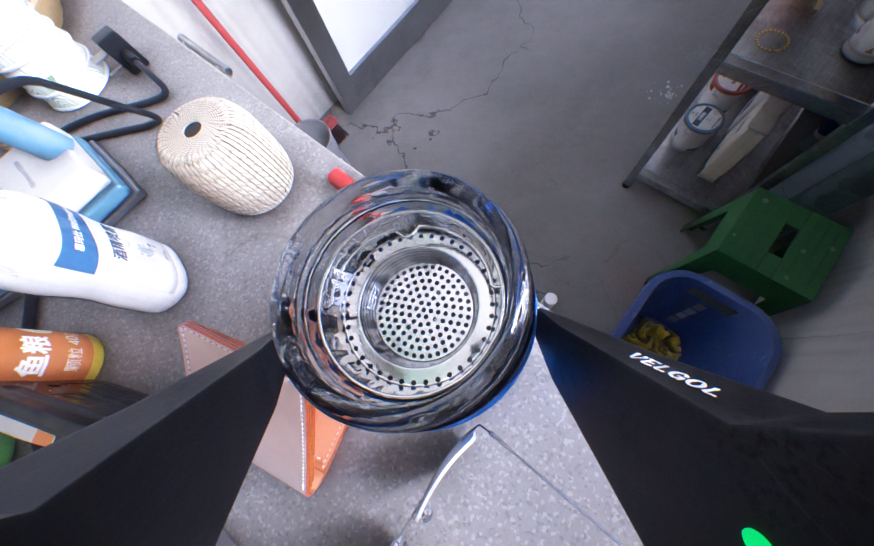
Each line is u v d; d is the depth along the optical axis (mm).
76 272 196
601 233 1098
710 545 50
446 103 1358
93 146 325
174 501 54
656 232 1072
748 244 734
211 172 219
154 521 50
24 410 178
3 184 273
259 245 271
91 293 213
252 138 230
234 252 273
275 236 271
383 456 209
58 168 269
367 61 1324
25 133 252
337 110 1436
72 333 255
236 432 68
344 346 101
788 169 737
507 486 194
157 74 357
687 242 1048
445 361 99
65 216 203
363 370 98
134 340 262
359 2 1175
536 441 199
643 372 60
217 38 993
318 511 205
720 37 1256
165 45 370
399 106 1391
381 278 117
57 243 187
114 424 51
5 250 170
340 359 93
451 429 208
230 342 156
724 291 750
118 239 230
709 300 988
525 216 1157
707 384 55
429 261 120
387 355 106
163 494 52
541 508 188
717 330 835
